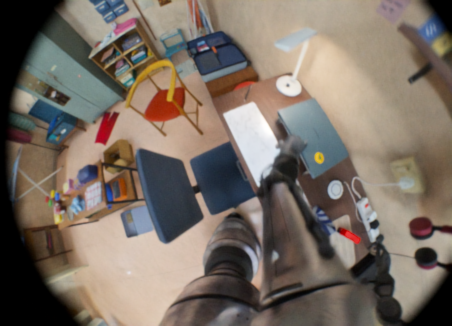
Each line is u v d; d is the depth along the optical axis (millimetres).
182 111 987
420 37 73
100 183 736
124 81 1508
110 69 1253
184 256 1091
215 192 825
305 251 68
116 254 1044
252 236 926
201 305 228
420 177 231
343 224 480
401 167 289
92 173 707
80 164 1373
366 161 478
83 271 891
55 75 606
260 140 596
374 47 243
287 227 100
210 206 806
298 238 82
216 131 1434
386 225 412
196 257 1091
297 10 404
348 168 552
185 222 499
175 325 154
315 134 499
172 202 486
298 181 546
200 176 854
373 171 451
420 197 240
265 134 603
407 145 268
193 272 1041
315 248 68
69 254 938
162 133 1358
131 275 979
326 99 580
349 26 272
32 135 909
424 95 169
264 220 150
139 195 1260
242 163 573
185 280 1009
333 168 555
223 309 221
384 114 321
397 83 233
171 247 1114
